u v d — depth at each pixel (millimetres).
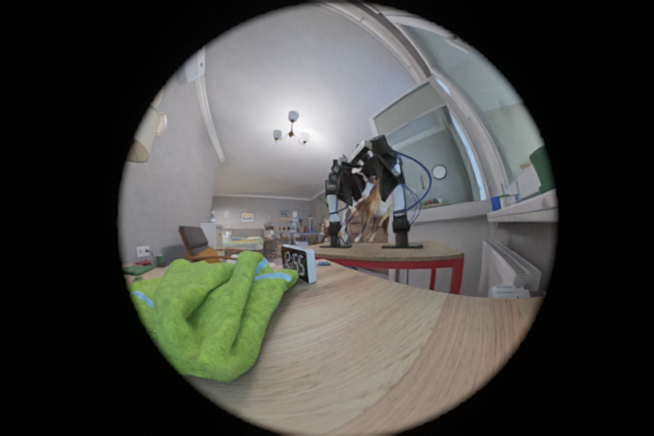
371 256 413
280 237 5064
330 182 538
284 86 844
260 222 4817
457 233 572
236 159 2056
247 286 90
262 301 99
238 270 105
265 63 466
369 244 734
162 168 333
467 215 501
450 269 588
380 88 941
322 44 388
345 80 863
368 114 1422
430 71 387
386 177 288
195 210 1107
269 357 52
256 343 53
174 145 402
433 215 701
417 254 354
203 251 827
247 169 2600
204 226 1301
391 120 895
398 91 934
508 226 191
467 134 402
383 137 294
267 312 92
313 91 998
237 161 2140
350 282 222
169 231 535
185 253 803
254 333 60
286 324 101
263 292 116
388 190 283
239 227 4240
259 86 732
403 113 774
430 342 56
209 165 1358
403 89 884
